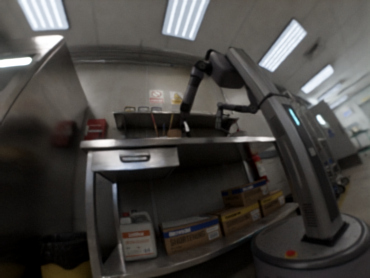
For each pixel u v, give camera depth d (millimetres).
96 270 329
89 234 389
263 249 388
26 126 410
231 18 1484
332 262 177
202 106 1847
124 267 421
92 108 1275
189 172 1326
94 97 1346
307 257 236
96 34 1320
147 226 586
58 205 624
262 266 333
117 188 992
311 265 206
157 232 966
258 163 1492
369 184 769
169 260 488
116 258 512
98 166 528
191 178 1302
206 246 598
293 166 405
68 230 660
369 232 182
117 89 1511
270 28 1613
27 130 418
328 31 1473
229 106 1088
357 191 799
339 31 1418
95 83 1443
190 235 633
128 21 1310
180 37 1675
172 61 2161
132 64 1843
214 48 2014
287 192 1664
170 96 1734
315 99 4019
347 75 2659
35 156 475
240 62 637
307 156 364
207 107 1872
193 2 1185
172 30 1541
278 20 1454
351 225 250
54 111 649
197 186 1283
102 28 1276
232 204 932
